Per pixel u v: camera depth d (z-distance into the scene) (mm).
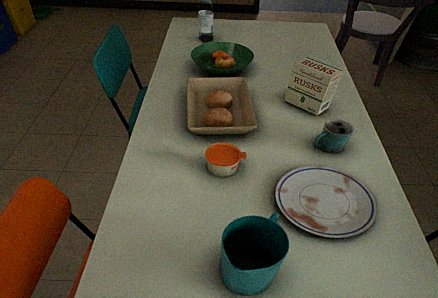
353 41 3148
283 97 1231
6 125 2133
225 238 643
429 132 2203
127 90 2455
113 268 736
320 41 1574
